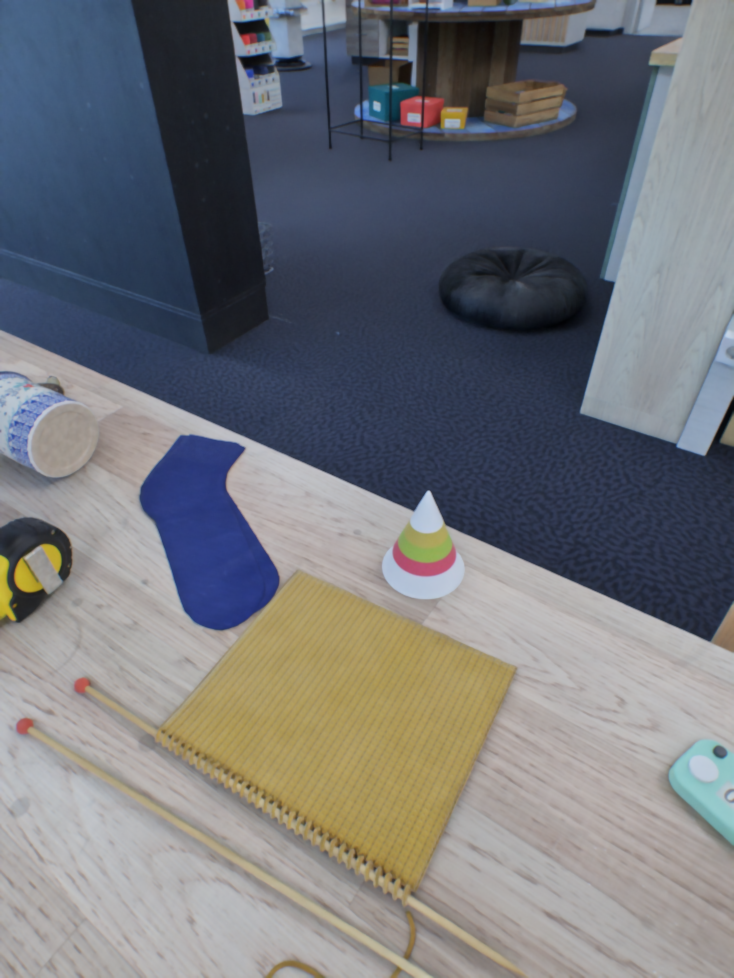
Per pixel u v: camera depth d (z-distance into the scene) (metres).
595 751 0.414
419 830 0.377
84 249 2.379
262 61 5.435
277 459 0.652
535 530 1.597
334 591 0.515
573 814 0.385
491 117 4.660
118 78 1.770
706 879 0.358
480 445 1.864
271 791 0.396
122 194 2.060
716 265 1.508
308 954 0.337
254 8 5.188
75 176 2.147
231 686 0.453
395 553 0.516
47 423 0.592
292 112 5.409
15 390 0.610
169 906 0.355
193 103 1.852
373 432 1.928
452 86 4.706
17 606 0.493
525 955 0.334
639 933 0.339
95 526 0.586
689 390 1.727
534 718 0.432
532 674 0.457
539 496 1.691
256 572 0.532
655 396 1.794
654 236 1.549
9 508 0.608
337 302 2.609
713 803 0.376
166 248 2.094
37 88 1.992
